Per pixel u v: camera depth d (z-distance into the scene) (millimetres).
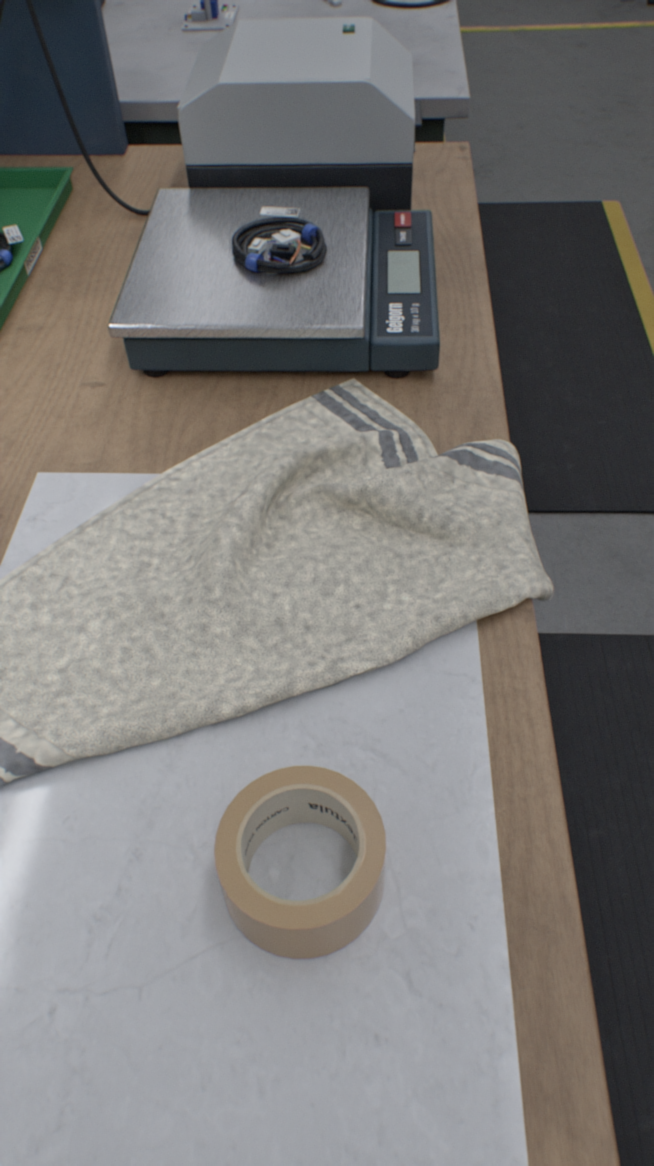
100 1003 566
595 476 2147
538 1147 510
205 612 746
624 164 3290
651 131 3473
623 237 2913
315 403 972
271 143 1143
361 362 984
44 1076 540
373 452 905
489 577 786
